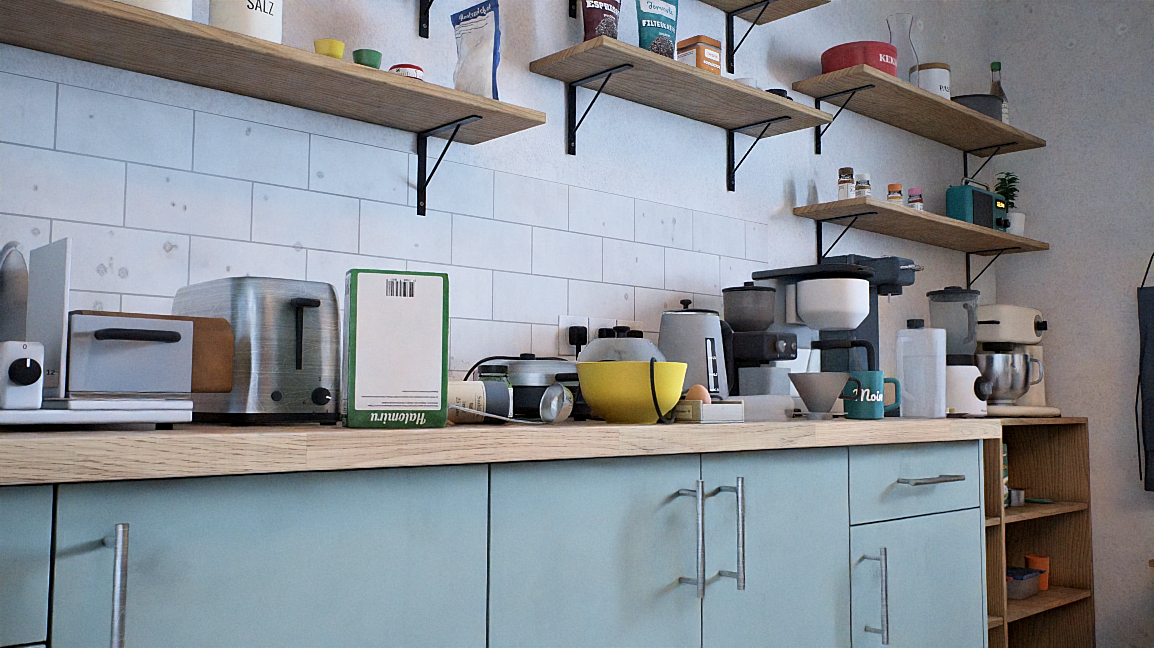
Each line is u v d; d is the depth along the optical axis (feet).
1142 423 10.138
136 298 4.996
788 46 8.941
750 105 7.593
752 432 5.114
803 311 7.470
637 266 7.446
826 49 9.352
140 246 5.023
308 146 5.679
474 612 4.047
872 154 9.803
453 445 3.861
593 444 4.360
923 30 10.628
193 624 3.285
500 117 5.832
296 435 3.424
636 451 4.537
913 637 6.314
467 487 4.056
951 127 10.106
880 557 5.894
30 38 4.590
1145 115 10.400
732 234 8.228
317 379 4.311
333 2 5.859
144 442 3.084
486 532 4.108
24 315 3.785
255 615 3.429
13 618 2.934
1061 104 11.030
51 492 3.020
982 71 11.518
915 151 10.376
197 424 4.427
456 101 5.524
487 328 6.470
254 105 5.493
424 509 3.912
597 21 6.742
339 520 3.662
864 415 6.541
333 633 3.622
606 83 7.084
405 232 6.087
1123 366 10.419
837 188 9.353
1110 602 10.383
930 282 10.441
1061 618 10.609
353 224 5.847
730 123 8.087
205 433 3.281
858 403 6.558
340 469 3.723
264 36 4.954
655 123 7.694
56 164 4.779
